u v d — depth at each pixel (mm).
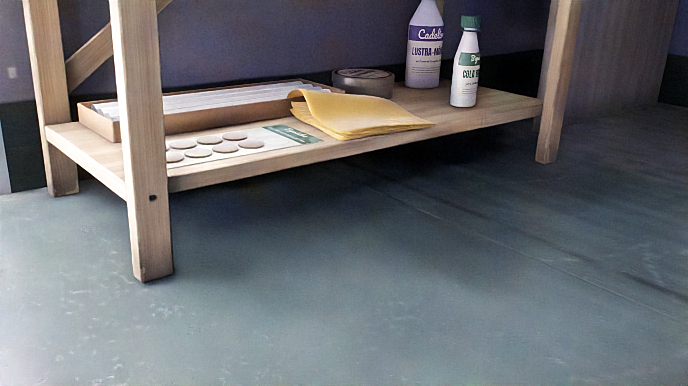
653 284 605
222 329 503
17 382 432
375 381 449
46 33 692
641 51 1297
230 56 898
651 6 1268
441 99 942
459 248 663
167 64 840
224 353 473
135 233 552
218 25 872
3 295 539
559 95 924
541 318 538
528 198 814
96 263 600
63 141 672
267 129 736
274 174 864
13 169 754
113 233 664
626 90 1304
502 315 540
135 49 499
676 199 833
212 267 601
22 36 718
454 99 893
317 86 898
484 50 1263
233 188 806
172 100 762
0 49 708
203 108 735
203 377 445
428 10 977
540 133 951
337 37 1012
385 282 587
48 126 715
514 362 477
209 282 574
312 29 976
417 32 981
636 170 947
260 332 501
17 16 709
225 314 524
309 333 503
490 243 678
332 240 670
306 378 449
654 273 627
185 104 746
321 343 490
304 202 770
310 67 995
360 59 1058
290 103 800
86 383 434
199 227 688
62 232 662
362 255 639
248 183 826
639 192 854
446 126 809
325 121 759
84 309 523
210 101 767
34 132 757
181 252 629
